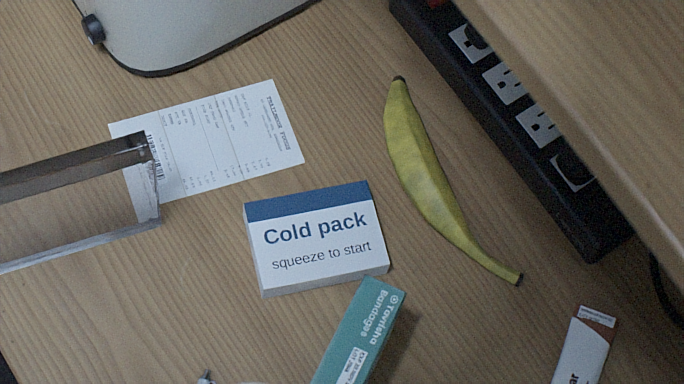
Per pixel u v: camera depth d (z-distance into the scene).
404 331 0.860
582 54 0.434
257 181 0.931
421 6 0.964
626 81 0.427
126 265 0.902
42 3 1.028
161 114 0.966
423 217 0.894
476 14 0.456
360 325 0.762
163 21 0.911
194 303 0.883
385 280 0.882
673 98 0.422
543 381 0.830
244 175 0.934
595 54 0.434
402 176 0.899
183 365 0.858
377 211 0.911
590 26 0.440
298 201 0.897
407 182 0.895
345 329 0.763
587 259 0.866
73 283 0.897
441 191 0.886
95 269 0.901
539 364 0.837
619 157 0.411
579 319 0.843
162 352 0.865
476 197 0.911
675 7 0.442
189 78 0.982
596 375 0.815
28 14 1.023
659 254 0.404
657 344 0.835
